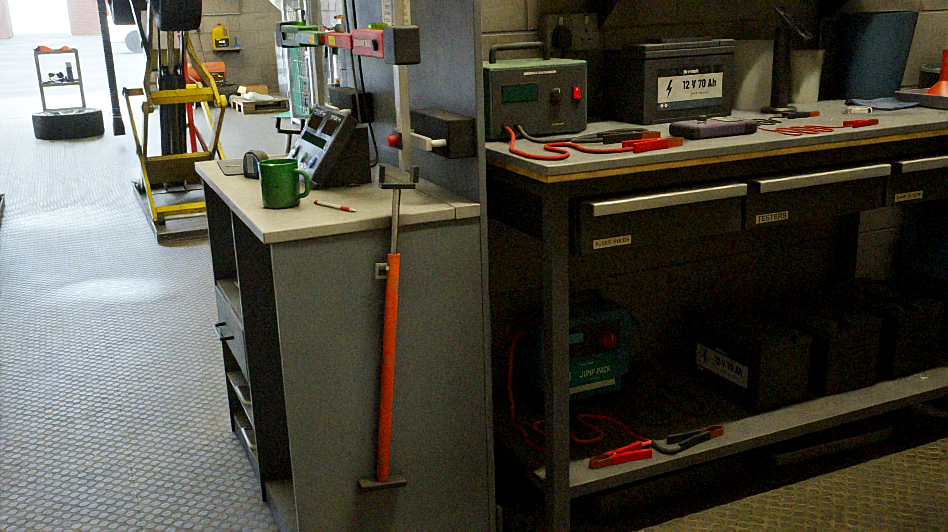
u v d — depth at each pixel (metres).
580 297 2.552
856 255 2.860
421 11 2.025
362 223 1.785
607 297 2.589
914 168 2.139
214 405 2.907
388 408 1.876
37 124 9.083
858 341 2.399
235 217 2.130
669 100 2.240
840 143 2.027
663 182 1.912
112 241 5.016
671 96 2.240
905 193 2.186
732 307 2.541
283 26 2.464
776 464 2.413
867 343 2.413
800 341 2.329
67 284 4.252
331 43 2.044
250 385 2.244
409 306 1.876
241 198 2.014
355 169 2.113
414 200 1.935
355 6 2.453
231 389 2.689
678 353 2.745
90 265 4.557
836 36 2.593
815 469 2.400
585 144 1.976
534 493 2.330
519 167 1.848
